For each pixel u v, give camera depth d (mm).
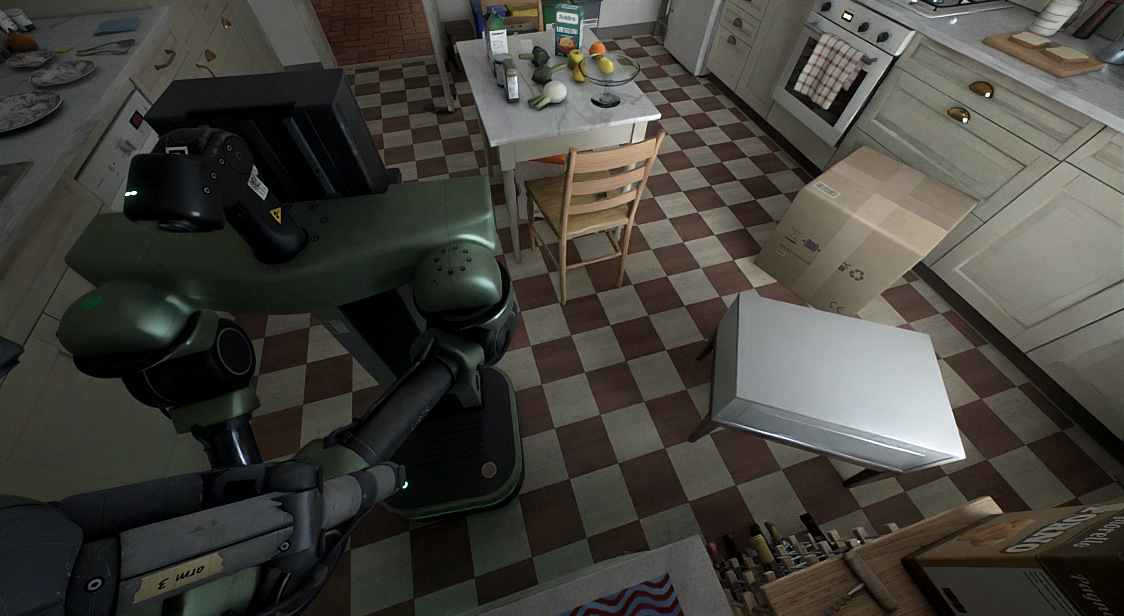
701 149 2671
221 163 378
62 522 106
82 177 1207
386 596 1251
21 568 92
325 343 1787
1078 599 421
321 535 147
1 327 923
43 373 978
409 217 539
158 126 456
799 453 1511
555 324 1849
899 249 1473
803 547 1033
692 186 2442
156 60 1653
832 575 619
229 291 498
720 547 1331
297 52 3107
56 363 1018
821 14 2078
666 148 2676
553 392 1652
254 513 132
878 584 593
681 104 3013
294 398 1634
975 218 1681
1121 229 1314
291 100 470
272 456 1499
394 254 521
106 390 1120
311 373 1700
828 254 1707
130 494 148
